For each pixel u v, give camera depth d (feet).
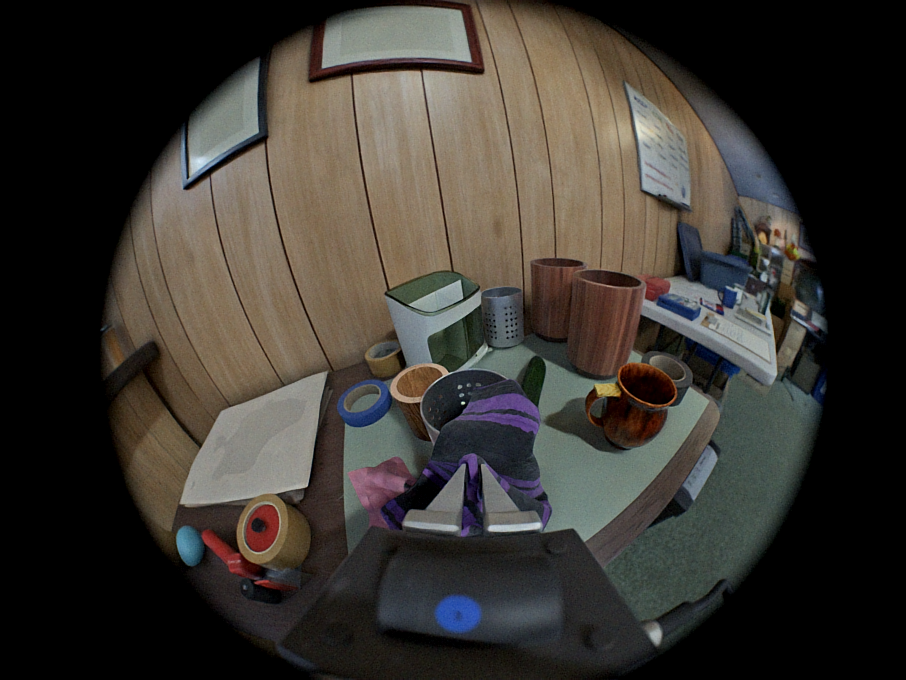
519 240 1.938
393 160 1.235
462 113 1.159
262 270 1.223
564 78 1.038
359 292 1.653
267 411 1.294
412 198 1.446
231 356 1.353
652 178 2.032
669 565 1.134
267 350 1.510
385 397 1.281
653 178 2.037
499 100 1.144
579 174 1.757
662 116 1.402
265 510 0.560
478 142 1.346
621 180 1.939
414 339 1.253
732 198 4.165
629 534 0.501
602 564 0.443
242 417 1.250
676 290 2.566
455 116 1.162
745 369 1.017
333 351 1.786
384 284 1.704
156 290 0.657
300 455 0.943
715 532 1.076
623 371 0.808
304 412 1.261
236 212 0.897
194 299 0.969
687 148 1.877
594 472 0.771
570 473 0.799
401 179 1.338
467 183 1.520
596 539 0.534
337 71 0.563
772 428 1.530
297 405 1.326
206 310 1.075
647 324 3.757
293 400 1.386
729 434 2.193
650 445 0.786
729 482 1.523
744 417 2.238
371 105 0.905
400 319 1.228
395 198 1.401
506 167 1.535
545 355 1.575
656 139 1.663
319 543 0.592
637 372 0.813
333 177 1.136
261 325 1.400
